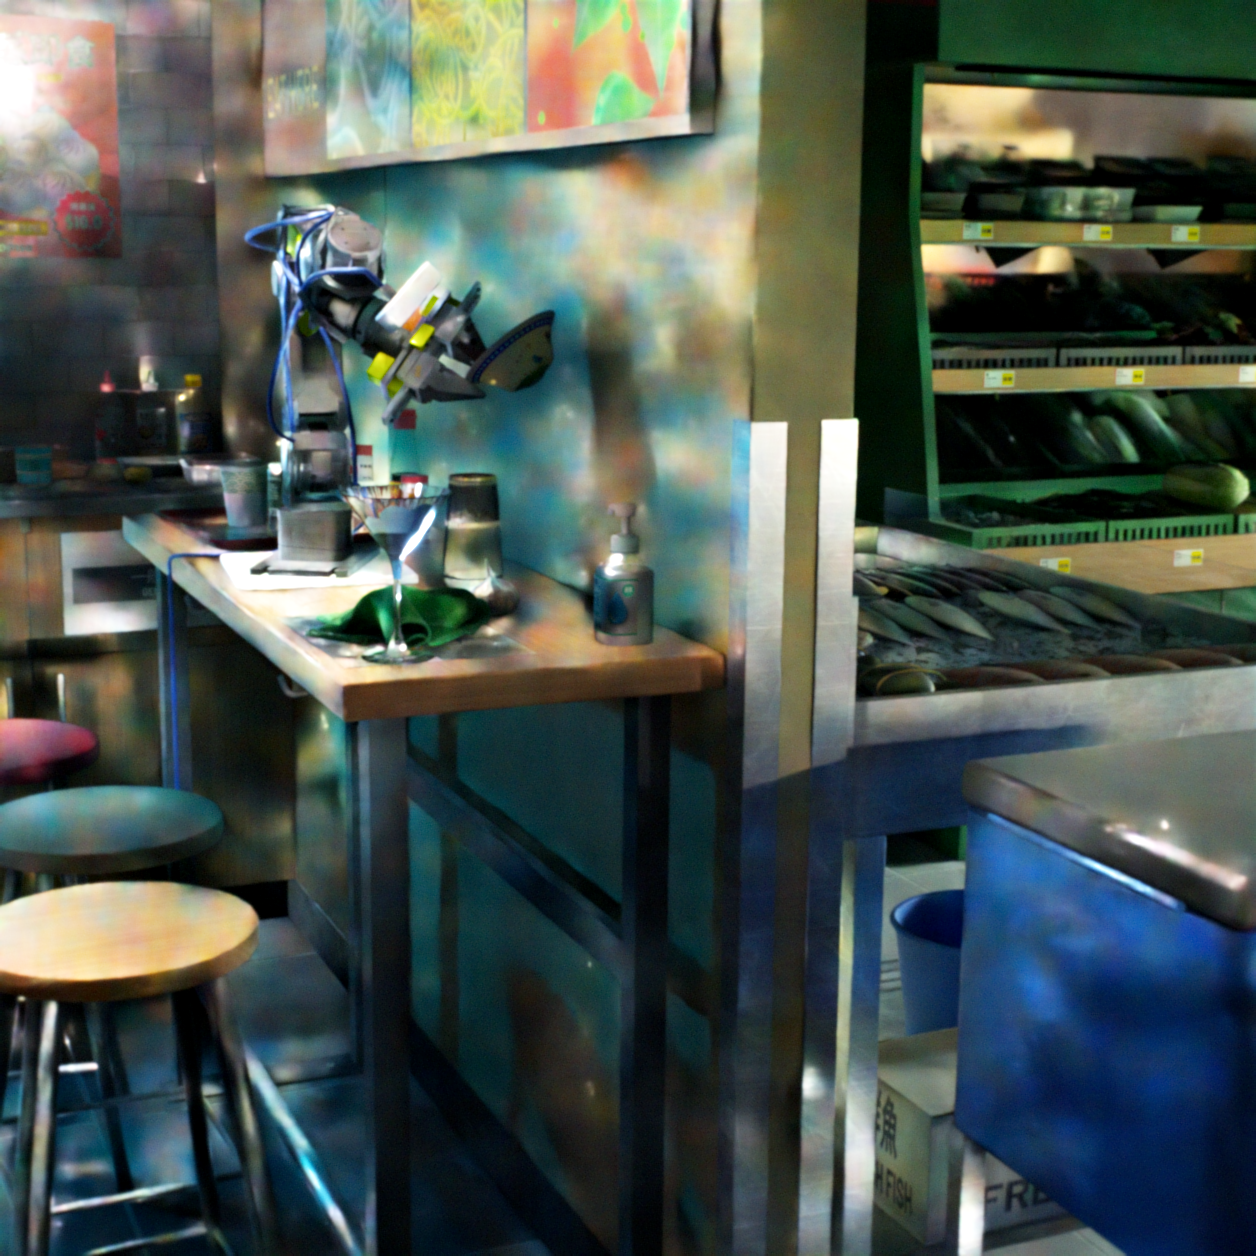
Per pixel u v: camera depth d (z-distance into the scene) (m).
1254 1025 1.725
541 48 2.416
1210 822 1.861
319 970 3.804
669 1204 2.363
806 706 2.117
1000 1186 2.429
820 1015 2.192
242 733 3.921
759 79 1.968
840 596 2.106
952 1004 2.728
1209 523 4.710
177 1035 2.306
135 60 4.197
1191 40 4.631
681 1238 2.337
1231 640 2.727
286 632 2.199
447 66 2.743
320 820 3.815
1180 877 1.764
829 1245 2.253
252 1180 2.137
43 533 3.700
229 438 4.344
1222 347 4.913
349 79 3.191
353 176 3.315
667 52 2.088
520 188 2.599
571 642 2.161
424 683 1.983
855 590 3.044
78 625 3.760
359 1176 2.970
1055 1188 1.974
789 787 2.127
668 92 2.092
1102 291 5.212
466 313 2.252
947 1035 2.609
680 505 2.204
